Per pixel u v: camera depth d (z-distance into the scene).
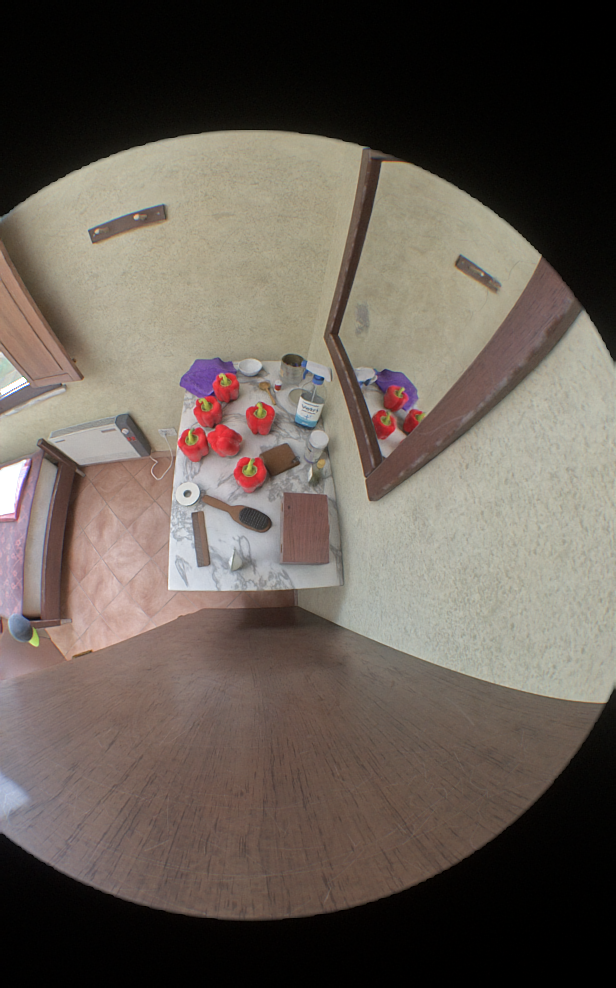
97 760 0.103
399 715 0.168
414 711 0.165
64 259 0.285
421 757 0.094
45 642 1.431
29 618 1.179
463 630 0.227
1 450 1.284
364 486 0.562
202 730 0.182
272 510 0.760
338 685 0.278
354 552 0.636
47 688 0.192
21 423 1.087
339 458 0.721
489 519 0.199
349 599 0.662
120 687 0.258
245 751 0.149
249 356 0.953
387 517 0.459
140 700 0.231
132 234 0.302
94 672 0.290
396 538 0.425
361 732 0.157
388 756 0.111
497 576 0.182
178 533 0.744
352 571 0.648
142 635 0.615
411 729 0.137
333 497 0.770
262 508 0.762
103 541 1.651
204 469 0.796
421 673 0.251
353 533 0.642
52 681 0.216
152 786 0.091
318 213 0.269
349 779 0.097
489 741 0.068
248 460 0.700
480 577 0.211
